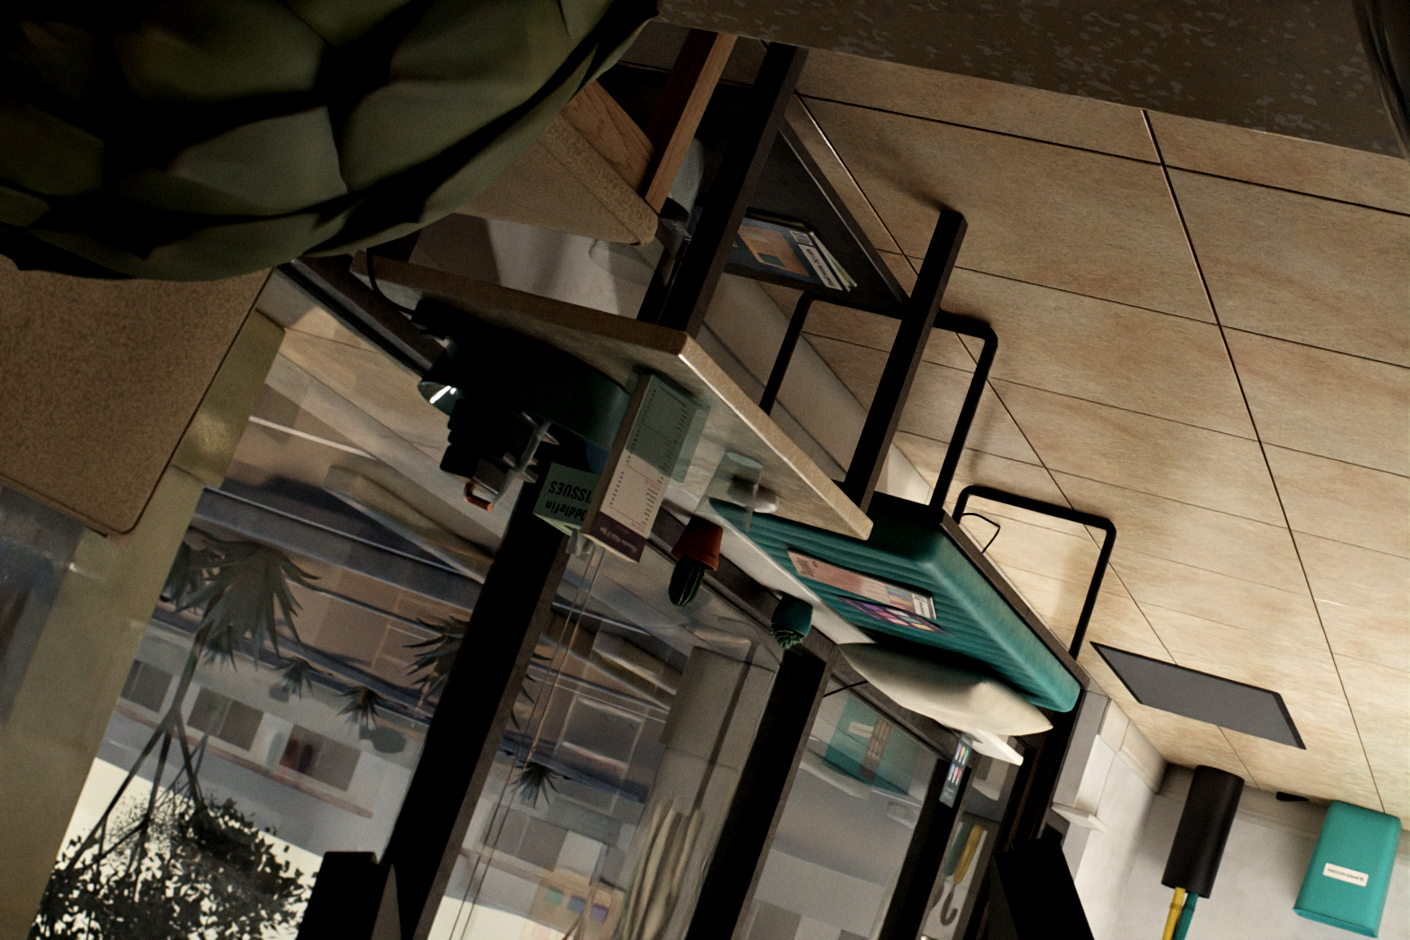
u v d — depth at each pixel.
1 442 1.792
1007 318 3.332
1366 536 3.856
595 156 1.818
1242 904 7.621
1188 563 4.553
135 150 0.136
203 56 0.130
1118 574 4.903
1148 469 3.918
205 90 0.134
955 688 3.989
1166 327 3.117
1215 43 0.259
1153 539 4.446
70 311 1.827
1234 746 6.924
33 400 1.811
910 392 3.963
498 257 2.836
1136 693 6.480
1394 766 6.262
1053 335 3.336
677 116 1.959
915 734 5.371
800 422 3.912
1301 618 4.706
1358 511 3.715
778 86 2.309
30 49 0.124
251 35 0.132
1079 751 6.745
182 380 1.984
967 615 3.538
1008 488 4.443
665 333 2.208
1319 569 4.216
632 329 2.220
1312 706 5.731
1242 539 4.189
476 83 0.153
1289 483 3.691
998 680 4.083
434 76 0.147
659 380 2.307
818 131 2.828
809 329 3.782
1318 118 0.269
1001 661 3.931
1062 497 4.357
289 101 0.142
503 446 2.396
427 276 2.317
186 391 1.996
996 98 2.525
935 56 0.291
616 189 1.860
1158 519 4.263
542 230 2.930
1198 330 3.082
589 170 1.813
